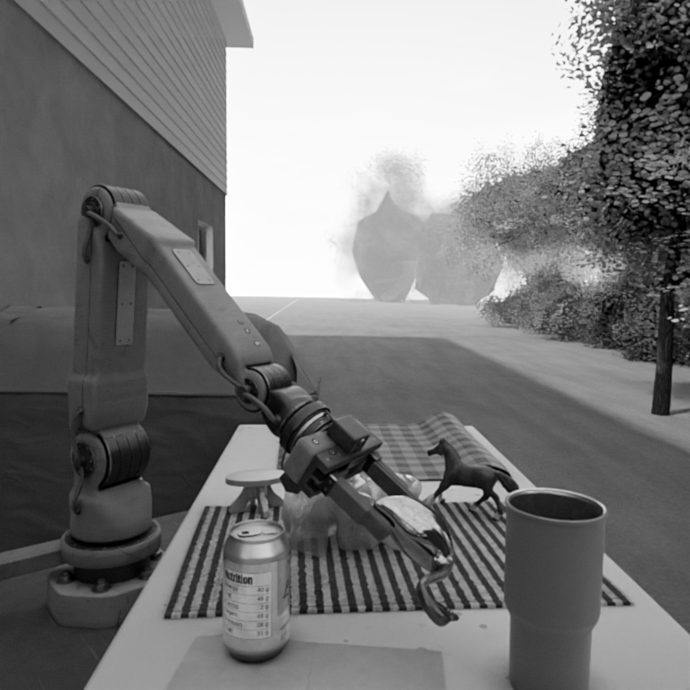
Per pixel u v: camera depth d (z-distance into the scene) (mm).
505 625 694
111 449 883
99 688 580
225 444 1693
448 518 993
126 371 910
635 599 758
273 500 1027
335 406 6087
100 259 849
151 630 674
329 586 766
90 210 845
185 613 701
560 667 557
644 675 612
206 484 1155
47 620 889
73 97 4450
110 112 5211
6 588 979
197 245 8822
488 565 830
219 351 756
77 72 4520
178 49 7488
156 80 6535
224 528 940
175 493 1695
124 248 827
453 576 798
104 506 887
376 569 813
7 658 801
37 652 814
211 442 1693
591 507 592
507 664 624
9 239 3561
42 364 1727
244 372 746
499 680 599
